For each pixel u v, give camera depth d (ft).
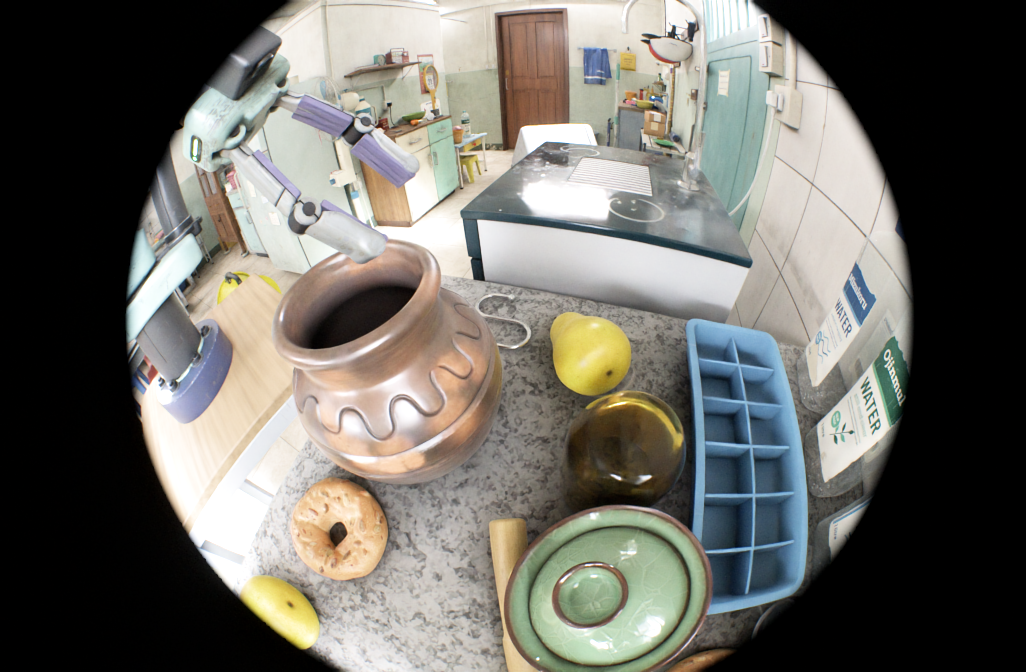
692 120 4.345
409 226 7.781
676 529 0.379
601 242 1.131
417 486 0.712
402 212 7.479
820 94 0.733
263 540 0.516
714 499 0.565
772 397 0.764
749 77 1.703
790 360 0.910
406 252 0.578
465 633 0.432
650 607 0.283
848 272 0.817
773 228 1.648
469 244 1.340
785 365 0.897
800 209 1.258
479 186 9.671
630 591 0.312
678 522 0.382
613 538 0.421
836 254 0.915
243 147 0.240
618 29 7.807
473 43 9.722
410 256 0.574
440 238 7.213
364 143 0.397
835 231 0.911
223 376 0.927
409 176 0.468
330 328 0.702
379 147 0.413
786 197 1.427
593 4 7.251
